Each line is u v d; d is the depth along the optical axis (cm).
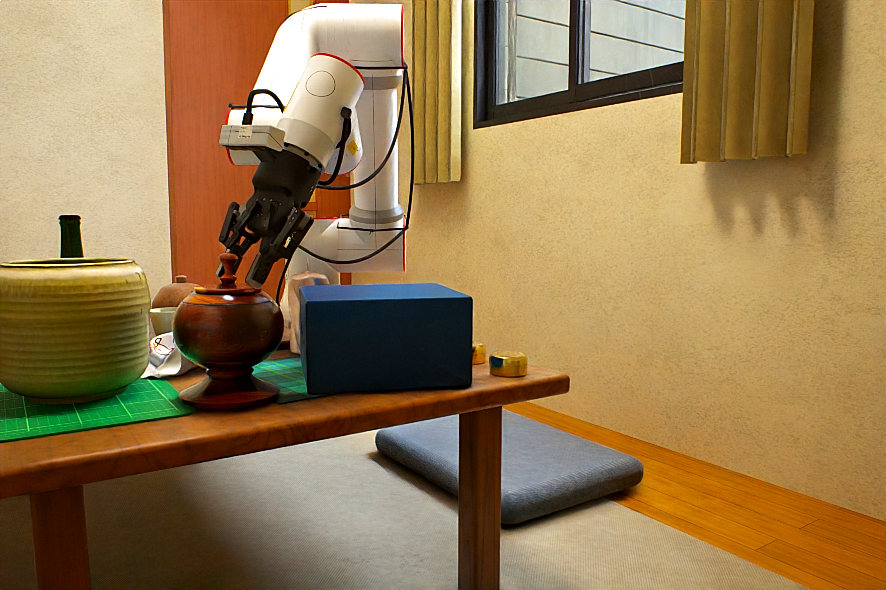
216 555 116.6
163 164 270.6
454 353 89.6
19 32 238.7
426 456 149.7
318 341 85.2
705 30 147.5
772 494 145.4
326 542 121.9
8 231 242.9
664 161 170.4
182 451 68.4
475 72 232.9
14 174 242.3
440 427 168.3
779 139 138.7
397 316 87.4
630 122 178.6
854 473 136.1
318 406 81.0
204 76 280.6
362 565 113.8
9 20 236.6
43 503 67.9
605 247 188.7
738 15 141.2
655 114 171.8
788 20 136.0
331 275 143.1
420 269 270.4
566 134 198.5
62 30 246.2
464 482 102.1
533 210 212.6
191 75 277.7
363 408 80.5
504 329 228.3
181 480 150.3
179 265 282.4
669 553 118.0
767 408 151.3
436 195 257.6
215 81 283.3
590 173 191.6
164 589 105.5
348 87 87.3
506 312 226.9
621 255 184.0
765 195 148.6
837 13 133.3
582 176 194.2
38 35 242.1
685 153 157.2
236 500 139.8
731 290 157.1
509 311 225.5
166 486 146.8
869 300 131.9
